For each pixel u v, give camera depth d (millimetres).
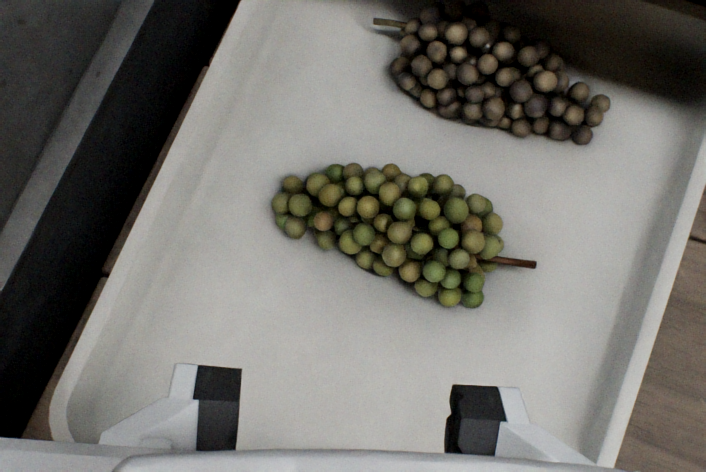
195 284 789
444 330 774
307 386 765
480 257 752
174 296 787
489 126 801
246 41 816
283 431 756
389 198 744
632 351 730
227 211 805
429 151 815
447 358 768
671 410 757
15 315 796
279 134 822
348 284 786
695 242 793
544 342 769
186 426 256
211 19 964
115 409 763
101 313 746
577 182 804
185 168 786
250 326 778
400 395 761
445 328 774
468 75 773
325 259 792
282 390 764
